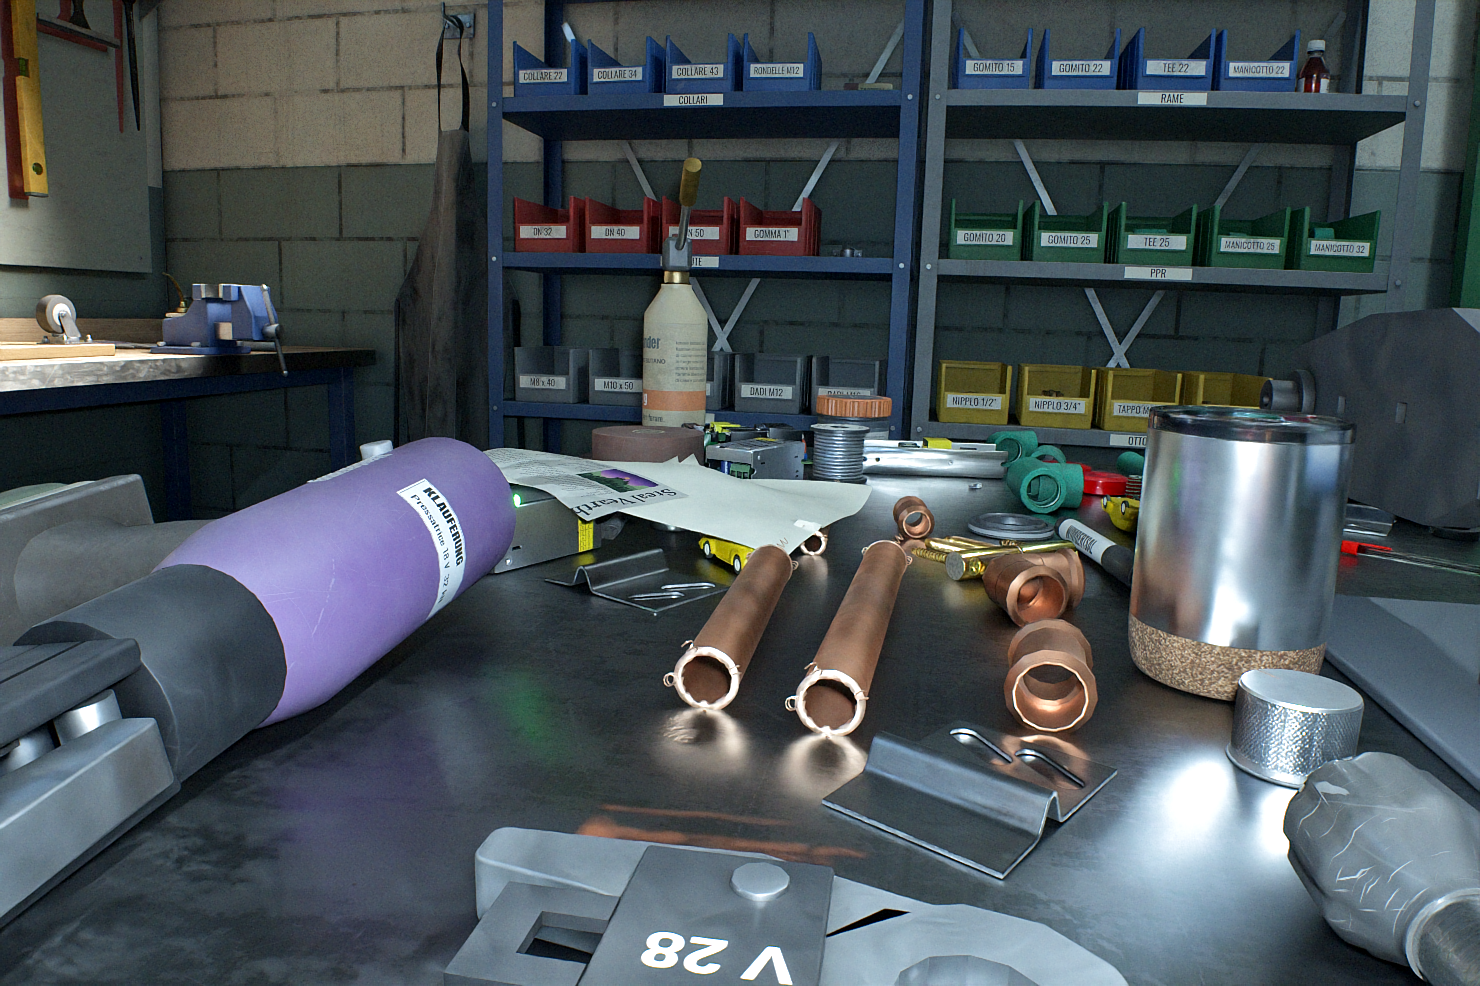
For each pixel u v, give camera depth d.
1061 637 0.333
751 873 0.186
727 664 0.324
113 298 2.562
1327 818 0.202
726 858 0.193
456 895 0.215
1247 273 1.847
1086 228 2.135
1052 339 2.282
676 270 0.966
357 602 0.295
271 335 2.014
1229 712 0.335
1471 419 0.375
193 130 2.649
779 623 0.425
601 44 2.382
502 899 0.176
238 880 0.216
